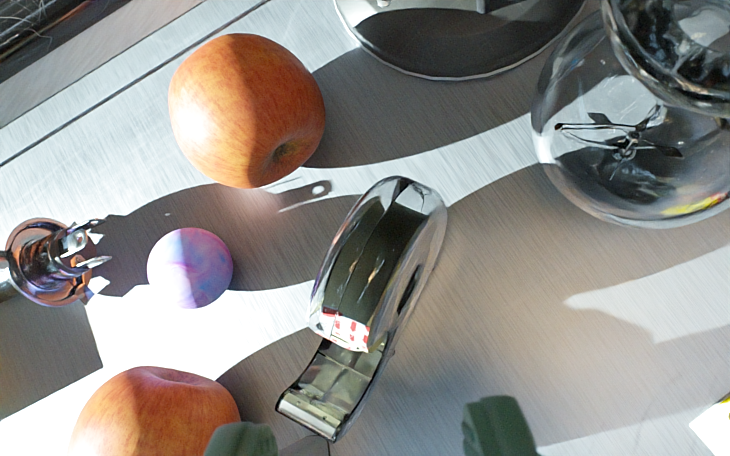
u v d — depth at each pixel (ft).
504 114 0.869
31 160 1.022
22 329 0.965
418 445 0.809
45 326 0.957
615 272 0.799
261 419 0.859
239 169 0.774
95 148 1.000
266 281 0.896
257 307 0.891
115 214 0.969
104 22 1.005
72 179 0.998
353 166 0.901
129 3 0.999
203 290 0.817
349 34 0.943
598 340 0.787
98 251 0.963
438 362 0.824
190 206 0.944
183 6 1.009
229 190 0.936
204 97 0.737
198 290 0.813
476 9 0.830
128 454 0.672
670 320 0.774
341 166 0.905
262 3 0.986
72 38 1.008
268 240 0.907
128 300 0.936
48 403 0.932
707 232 0.785
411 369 0.829
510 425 0.352
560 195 0.832
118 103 1.007
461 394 0.810
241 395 0.871
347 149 0.908
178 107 0.761
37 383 0.942
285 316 0.880
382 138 0.900
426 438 0.808
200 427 0.707
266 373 0.870
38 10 0.946
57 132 1.021
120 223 0.964
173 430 0.689
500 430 0.348
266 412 0.859
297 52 0.956
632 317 0.784
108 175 0.985
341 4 0.906
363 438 0.825
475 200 0.854
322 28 0.955
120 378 0.739
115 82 1.008
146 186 0.967
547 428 0.780
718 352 0.756
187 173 0.956
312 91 0.792
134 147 0.985
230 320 0.896
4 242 1.002
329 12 0.958
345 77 0.931
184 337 0.906
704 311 0.768
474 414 0.370
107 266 0.955
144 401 0.699
